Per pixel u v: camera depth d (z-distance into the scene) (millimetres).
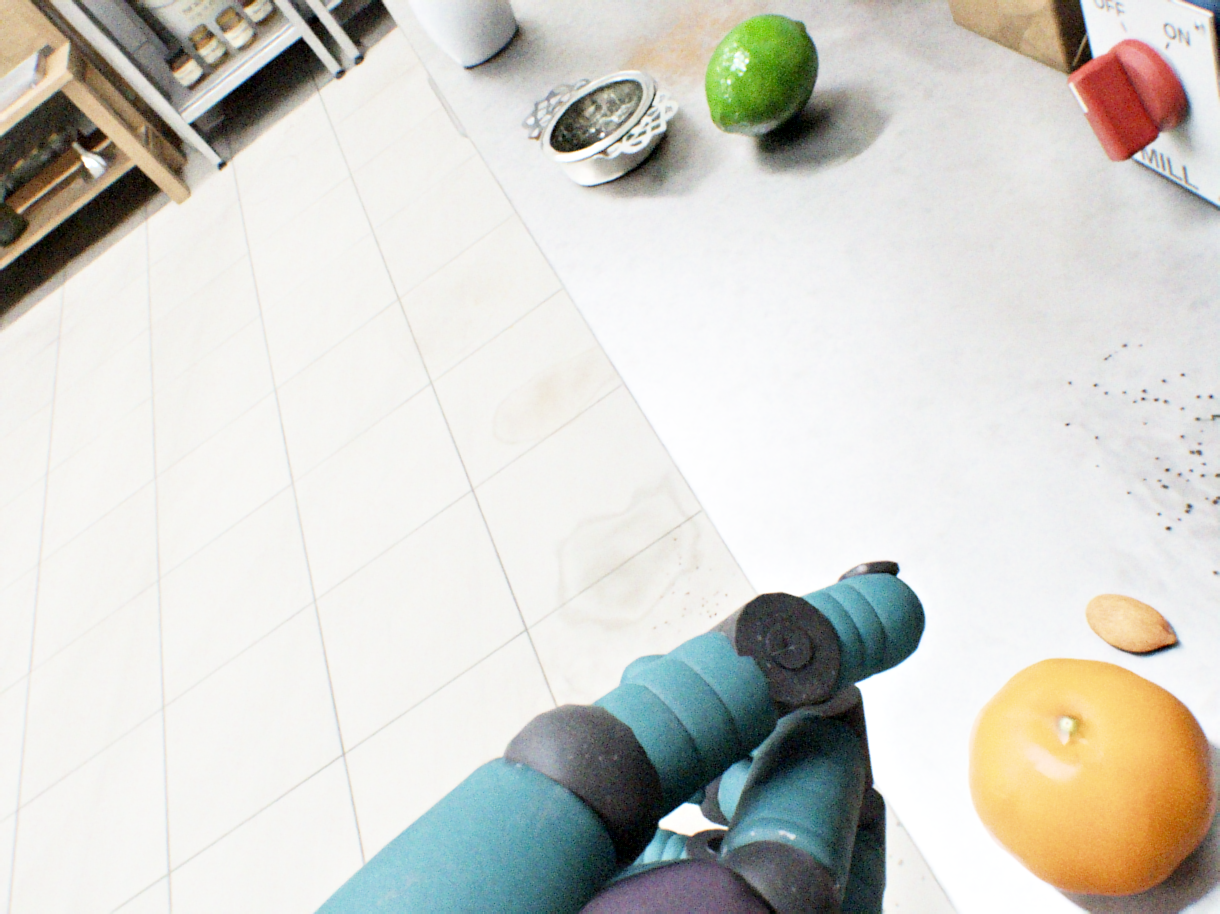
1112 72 378
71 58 3056
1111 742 265
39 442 2793
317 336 2388
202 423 2419
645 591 1503
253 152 3238
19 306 3477
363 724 1626
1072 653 334
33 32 3129
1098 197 435
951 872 315
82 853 1773
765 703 150
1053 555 356
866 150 525
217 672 1873
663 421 485
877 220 492
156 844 1698
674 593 1476
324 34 3538
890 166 509
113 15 3508
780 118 546
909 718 348
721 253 534
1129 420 371
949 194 479
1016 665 341
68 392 2886
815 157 541
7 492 2714
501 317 2073
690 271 538
